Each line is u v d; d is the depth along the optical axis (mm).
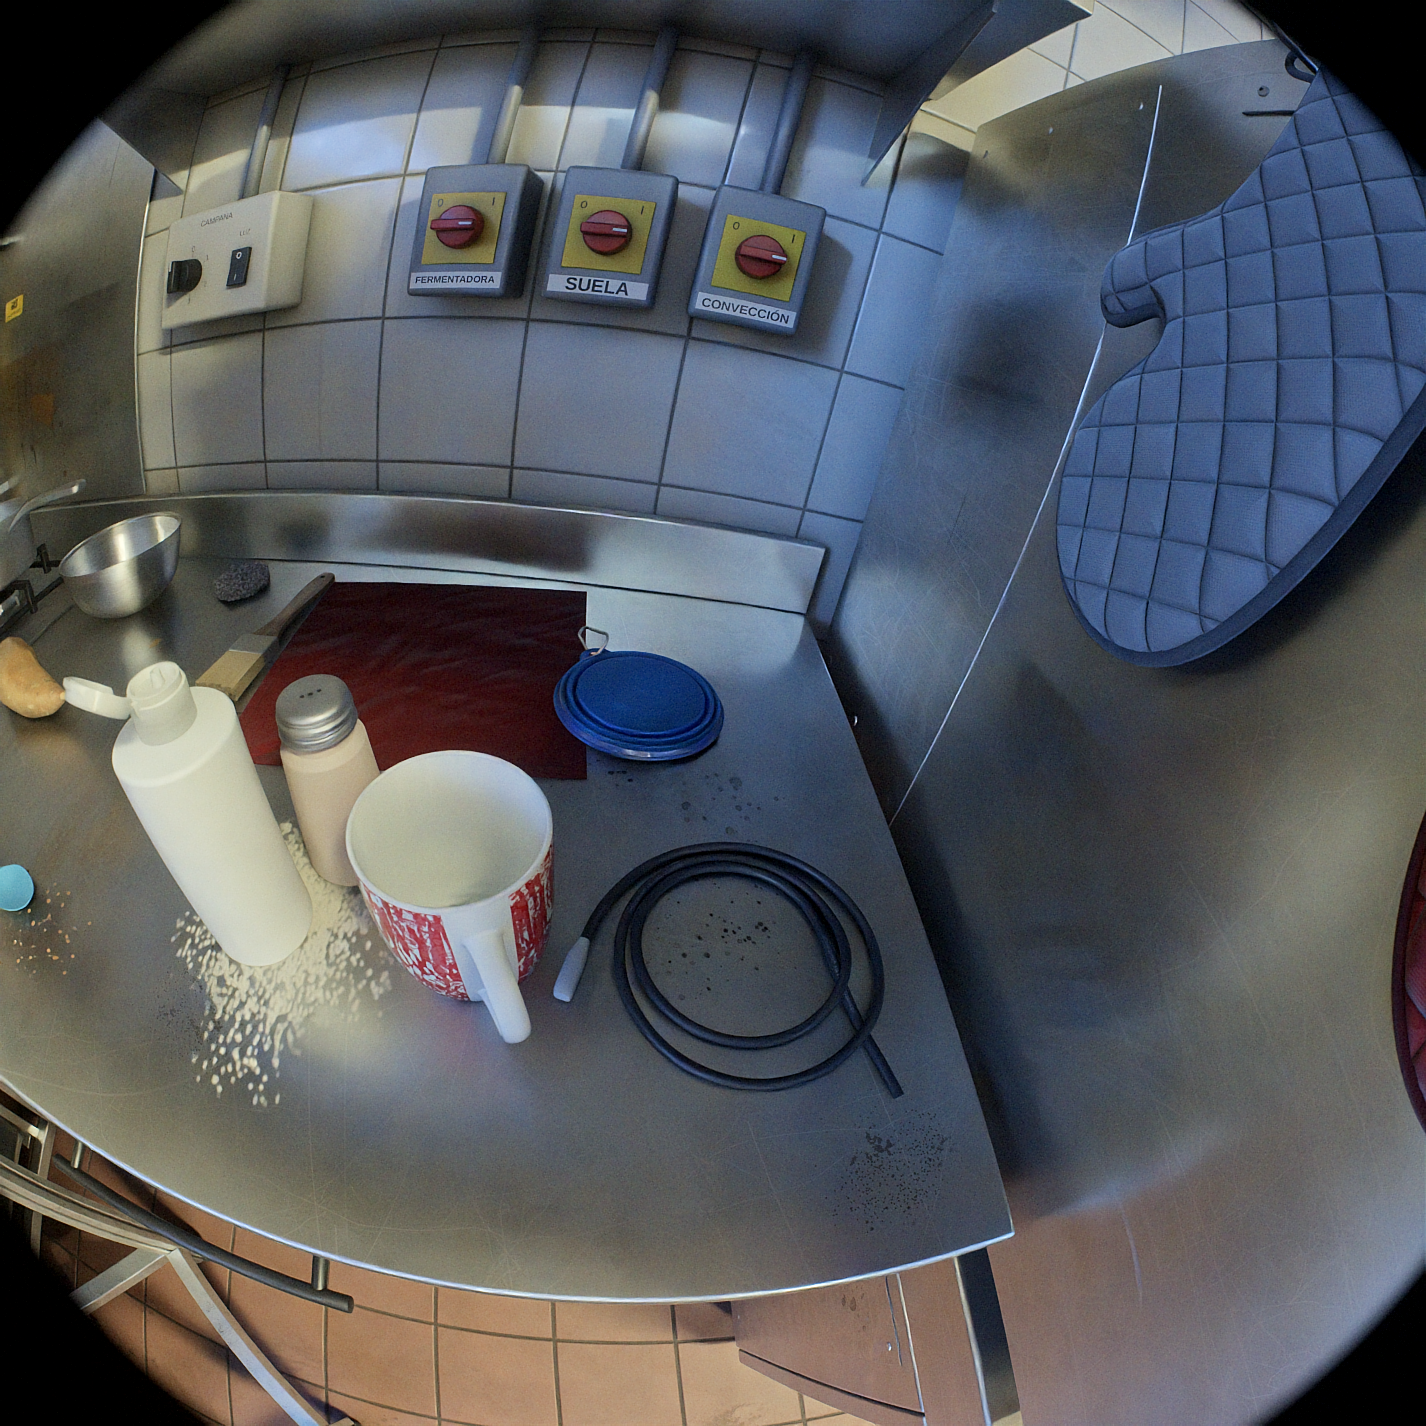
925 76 235
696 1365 559
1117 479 195
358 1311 474
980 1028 290
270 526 489
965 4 150
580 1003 254
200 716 164
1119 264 170
